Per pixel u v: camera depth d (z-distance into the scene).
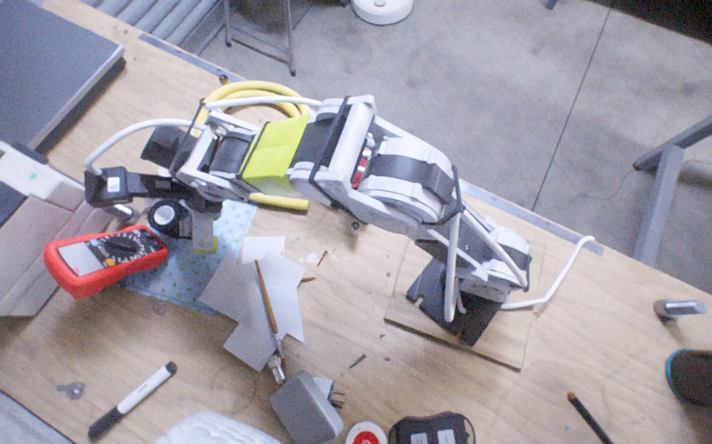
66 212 0.513
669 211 1.539
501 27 1.874
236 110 0.674
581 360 0.532
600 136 1.660
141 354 0.533
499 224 0.591
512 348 0.528
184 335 0.542
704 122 1.279
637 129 1.673
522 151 1.633
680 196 1.563
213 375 0.524
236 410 0.509
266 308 0.532
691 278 1.445
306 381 0.425
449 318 0.352
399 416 0.507
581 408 0.504
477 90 1.743
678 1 1.939
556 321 0.550
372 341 0.540
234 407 0.510
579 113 1.701
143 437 0.497
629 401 0.514
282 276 0.551
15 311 0.511
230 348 0.524
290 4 1.922
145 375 0.523
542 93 1.738
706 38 1.855
